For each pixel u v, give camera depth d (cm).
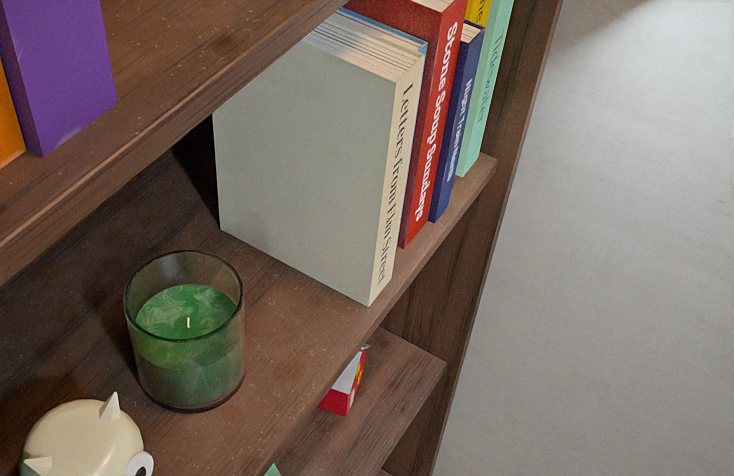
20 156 29.1
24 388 62.1
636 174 80.8
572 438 111.2
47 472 48.1
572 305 96.1
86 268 70.0
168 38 34.3
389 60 55.3
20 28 25.8
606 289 91.9
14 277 68.5
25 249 27.5
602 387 102.0
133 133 30.3
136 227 73.5
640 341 94.0
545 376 106.3
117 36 34.1
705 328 88.0
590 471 113.6
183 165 79.1
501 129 81.2
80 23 27.9
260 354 65.8
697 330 88.7
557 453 115.0
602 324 95.4
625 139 79.0
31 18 26.0
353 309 69.5
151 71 32.8
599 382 101.7
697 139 75.2
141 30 34.5
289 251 70.8
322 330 67.8
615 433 106.0
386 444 100.2
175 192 76.7
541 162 85.8
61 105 28.8
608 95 77.1
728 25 67.6
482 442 122.9
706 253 82.2
